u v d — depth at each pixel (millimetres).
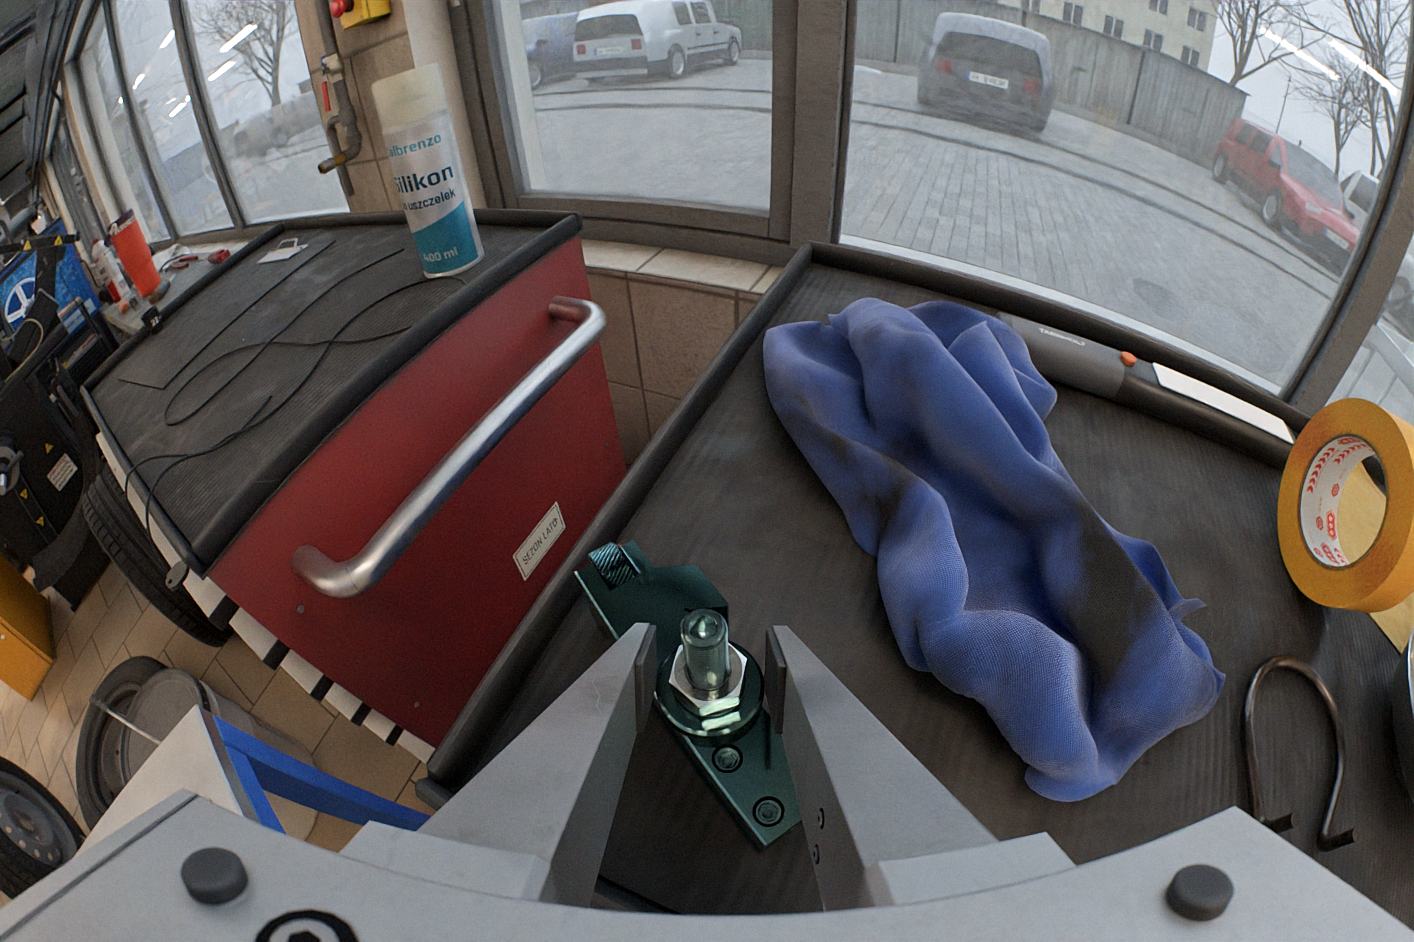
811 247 428
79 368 2031
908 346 253
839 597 236
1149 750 175
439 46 684
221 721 225
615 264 881
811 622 228
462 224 436
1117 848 151
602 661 124
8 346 731
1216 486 270
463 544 503
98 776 710
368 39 635
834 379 288
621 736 106
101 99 1242
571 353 460
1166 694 158
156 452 324
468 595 531
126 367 457
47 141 1571
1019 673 168
